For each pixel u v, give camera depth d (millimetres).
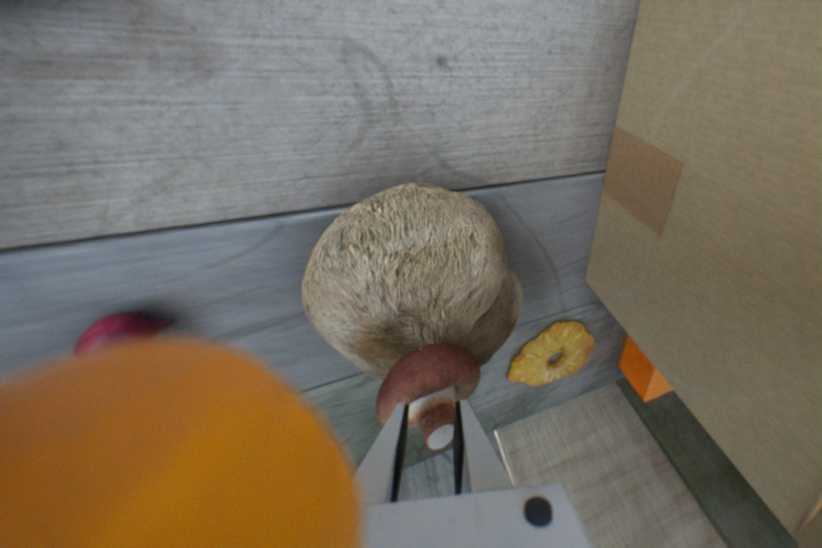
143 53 146
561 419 392
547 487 86
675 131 208
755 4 161
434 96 197
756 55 163
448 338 200
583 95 235
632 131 241
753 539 319
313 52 167
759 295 174
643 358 369
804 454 166
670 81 208
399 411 149
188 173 169
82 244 168
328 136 185
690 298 213
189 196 173
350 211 179
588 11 212
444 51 189
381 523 75
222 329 208
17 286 164
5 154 145
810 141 147
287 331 225
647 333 251
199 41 151
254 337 218
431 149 210
